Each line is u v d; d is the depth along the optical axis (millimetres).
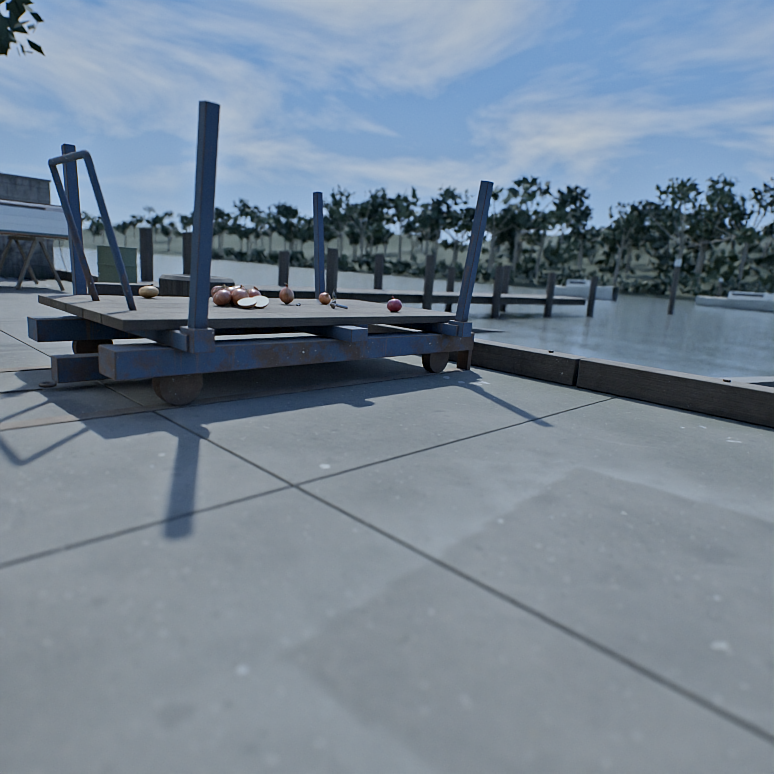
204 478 1421
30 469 1397
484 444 1882
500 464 1693
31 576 950
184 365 1996
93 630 828
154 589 939
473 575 1056
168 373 1960
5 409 1878
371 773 627
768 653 890
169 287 4539
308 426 1940
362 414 2150
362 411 2194
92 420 1829
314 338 2479
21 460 1451
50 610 866
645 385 2767
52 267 6648
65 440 1623
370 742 668
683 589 1062
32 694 702
